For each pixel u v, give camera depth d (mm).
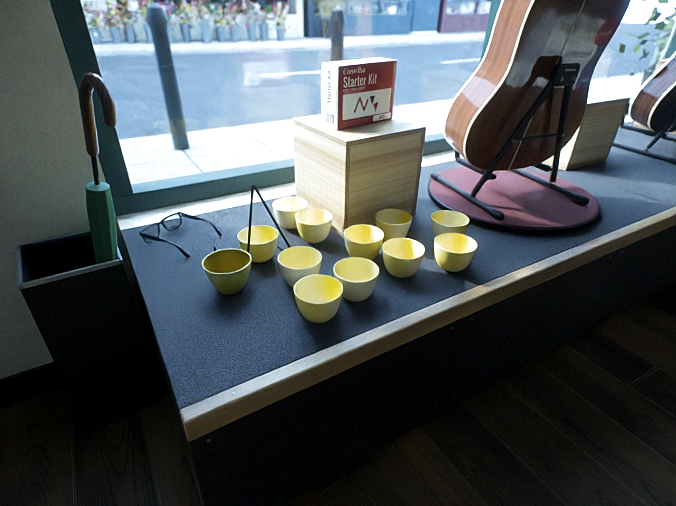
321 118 1084
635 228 1172
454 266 939
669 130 1762
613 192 1395
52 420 1141
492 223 1141
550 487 1002
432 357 931
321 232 1040
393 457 1056
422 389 974
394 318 826
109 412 1112
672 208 1288
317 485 993
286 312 837
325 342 765
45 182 993
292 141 3449
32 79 898
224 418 655
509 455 1068
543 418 1164
